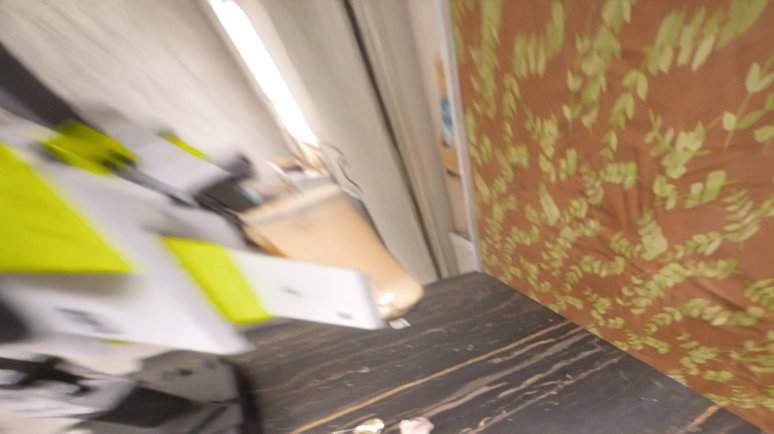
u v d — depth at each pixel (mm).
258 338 583
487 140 470
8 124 106
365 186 1369
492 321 637
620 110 299
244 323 76
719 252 318
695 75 241
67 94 1846
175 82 2014
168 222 56
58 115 110
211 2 1644
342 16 663
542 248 548
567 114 344
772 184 250
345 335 594
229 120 2285
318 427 430
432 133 880
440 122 830
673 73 251
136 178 132
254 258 57
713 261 329
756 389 399
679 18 227
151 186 138
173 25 1839
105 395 321
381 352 556
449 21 376
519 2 303
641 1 236
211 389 429
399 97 770
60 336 59
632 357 554
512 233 590
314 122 1675
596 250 450
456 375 513
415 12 644
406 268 1865
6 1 1541
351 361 537
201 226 62
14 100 101
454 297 710
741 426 441
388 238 1698
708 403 473
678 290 388
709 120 253
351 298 63
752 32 205
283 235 129
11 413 539
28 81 103
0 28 1588
